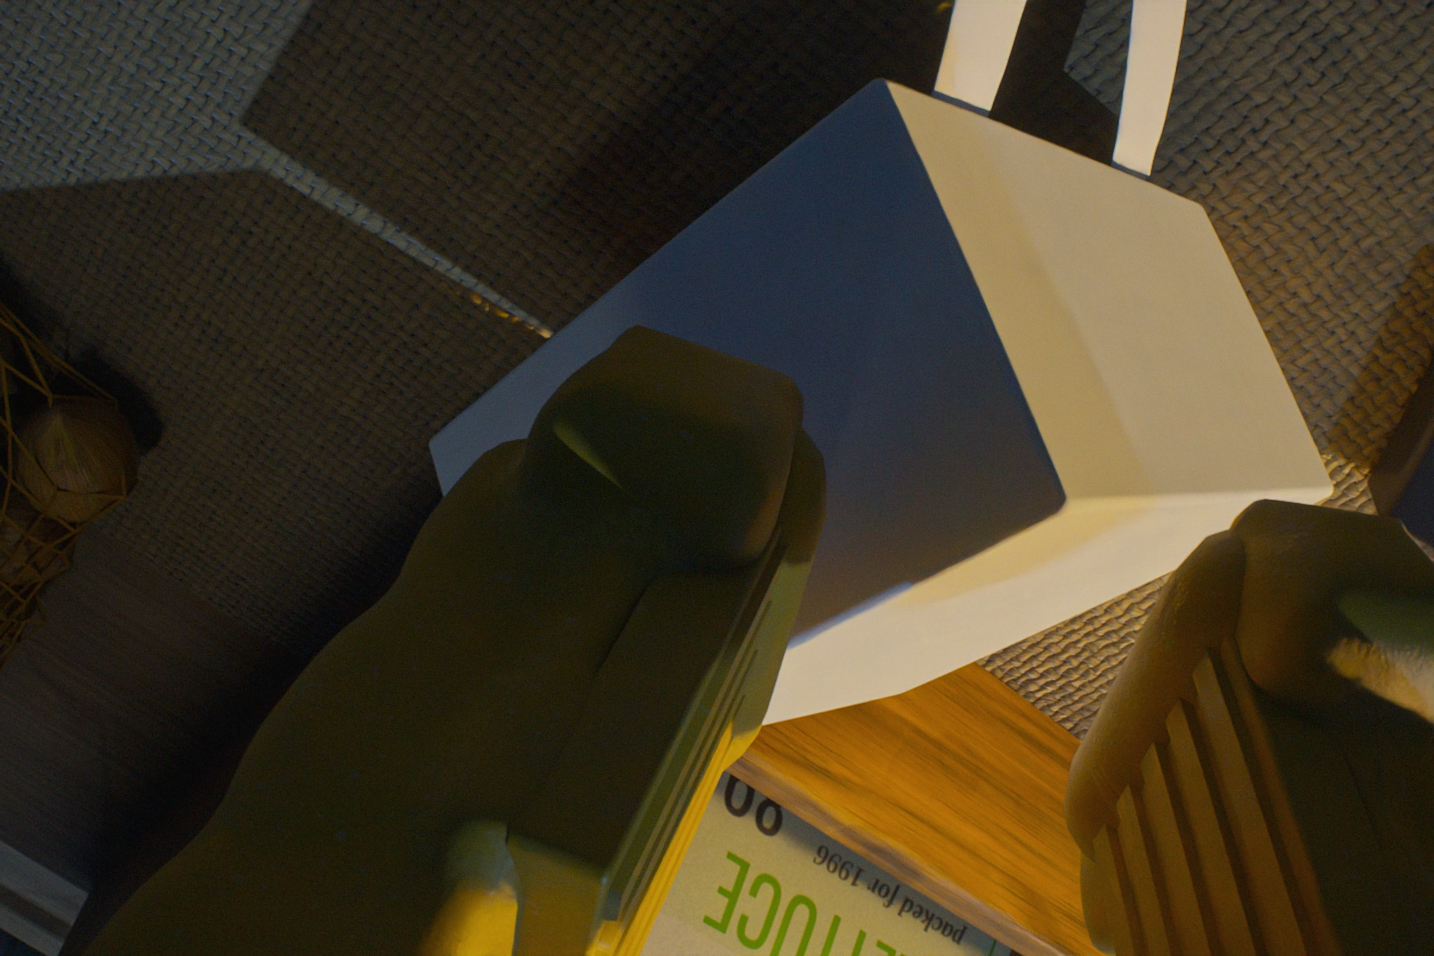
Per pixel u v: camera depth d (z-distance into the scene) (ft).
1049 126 0.544
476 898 0.214
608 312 0.435
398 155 0.602
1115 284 0.416
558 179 0.598
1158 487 0.372
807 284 0.380
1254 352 0.492
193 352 0.697
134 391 0.722
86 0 0.569
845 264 0.371
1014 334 0.348
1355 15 0.487
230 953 0.191
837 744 0.633
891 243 0.360
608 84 0.564
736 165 0.580
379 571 0.783
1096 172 0.451
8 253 0.672
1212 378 0.444
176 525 0.788
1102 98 0.531
